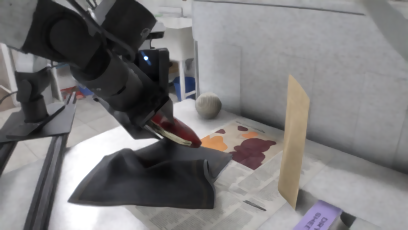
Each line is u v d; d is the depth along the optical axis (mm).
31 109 773
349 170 644
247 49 846
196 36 962
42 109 794
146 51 629
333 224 433
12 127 790
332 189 590
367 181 607
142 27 387
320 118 761
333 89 712
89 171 667
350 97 688
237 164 680
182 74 3145
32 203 525
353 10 619
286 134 601
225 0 840
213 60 947
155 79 694
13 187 615
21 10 276
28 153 2622
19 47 288
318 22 682
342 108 711
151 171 601
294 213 536
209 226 516
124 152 639
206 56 962
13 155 2594
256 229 506
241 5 810
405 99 602
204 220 529
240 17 825
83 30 321
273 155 708
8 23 272
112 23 359
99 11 370
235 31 853
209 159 696
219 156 706
